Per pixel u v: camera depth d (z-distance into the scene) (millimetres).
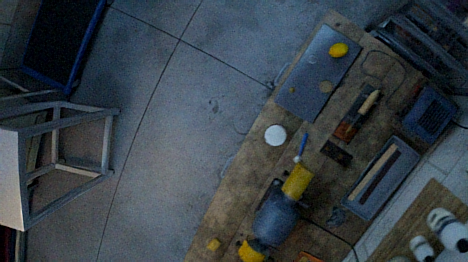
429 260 797
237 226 1396
